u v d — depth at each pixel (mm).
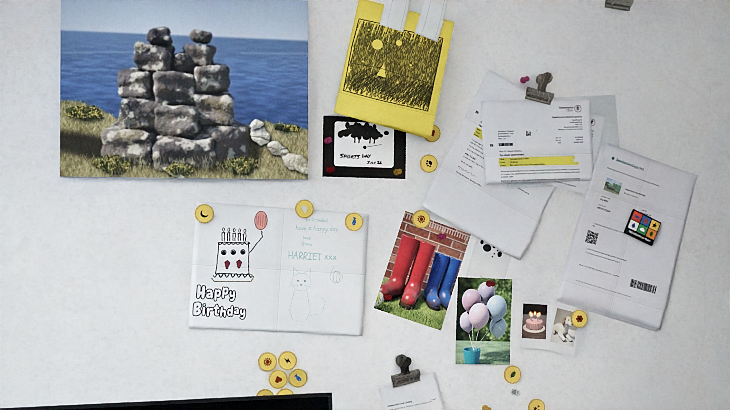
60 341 1805
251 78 1876
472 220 1977
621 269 2048
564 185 2020
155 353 1841
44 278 1802
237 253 1879
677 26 2093
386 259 1942
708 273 2092
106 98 1817
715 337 2091
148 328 1840
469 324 1974
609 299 2039
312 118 1918
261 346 1884
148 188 1847
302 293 1903
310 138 1916
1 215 1789
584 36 2046
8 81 1798
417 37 1947
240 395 1873
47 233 1805
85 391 1812
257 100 1877
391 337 1939
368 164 1939
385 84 1925
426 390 1946
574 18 2042
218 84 1862
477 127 1986
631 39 2069
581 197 2034
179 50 1848
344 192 1927
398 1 1948
